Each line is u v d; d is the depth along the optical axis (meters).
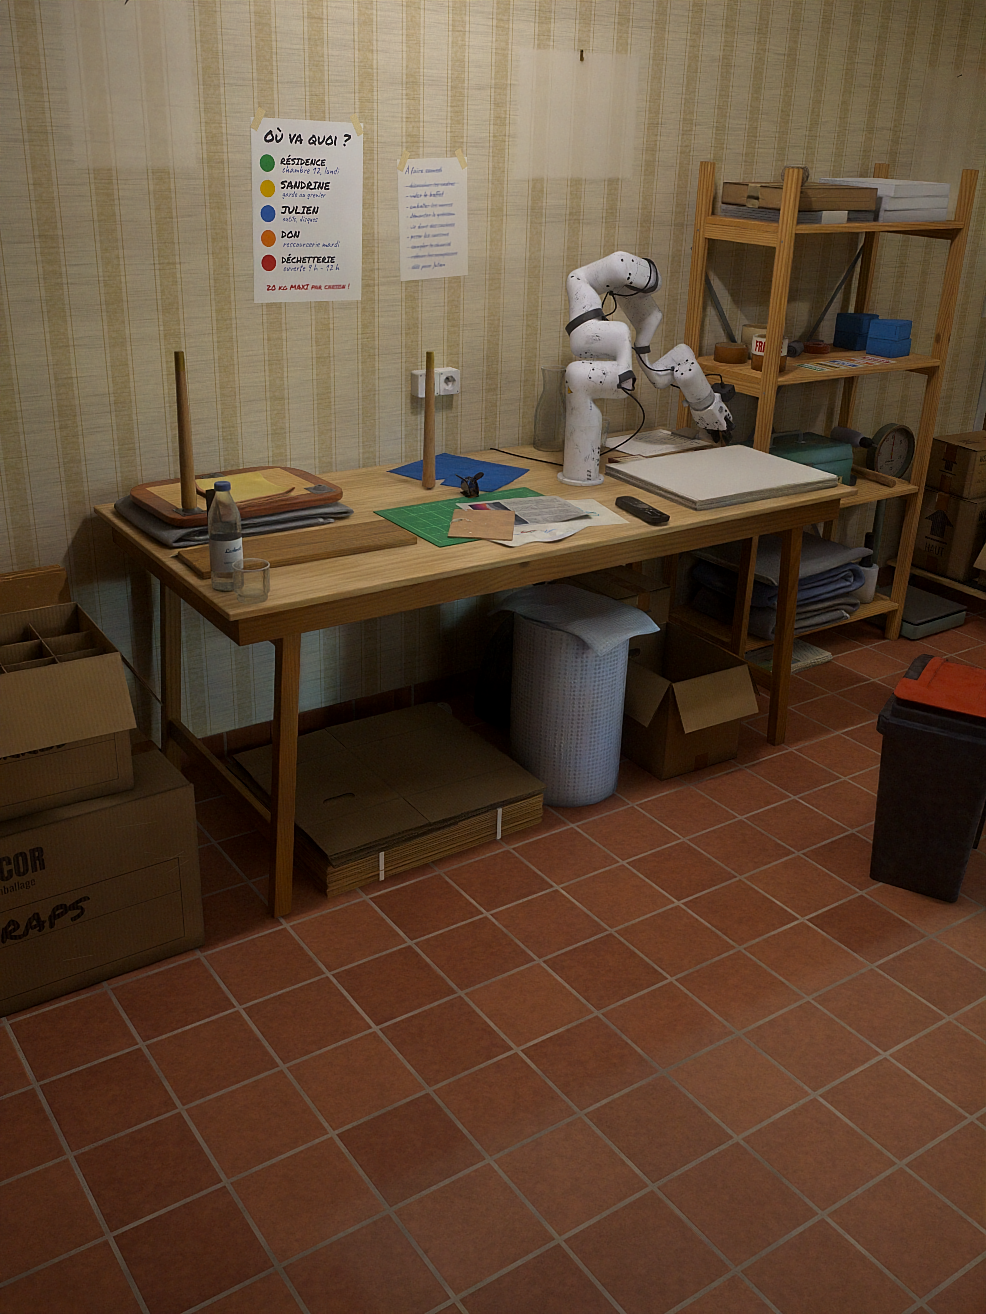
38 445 2.891
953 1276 1.987
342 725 3.410
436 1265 1.973
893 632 4.398
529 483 3.296
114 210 2.808
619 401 3.850
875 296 4.351
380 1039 2.444
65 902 2.456
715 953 2.731
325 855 2.848
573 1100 2.312
